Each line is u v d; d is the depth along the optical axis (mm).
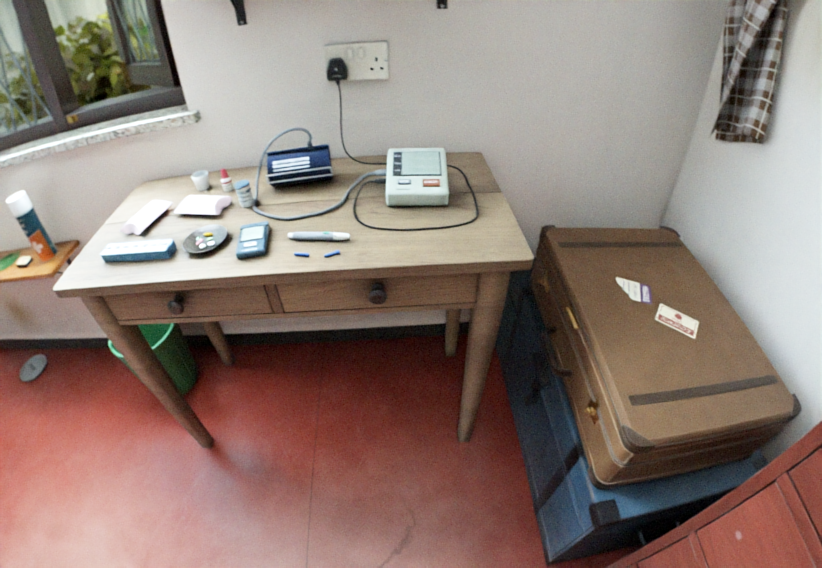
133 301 729
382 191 853
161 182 965
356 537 986
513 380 1238
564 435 827
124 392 1329
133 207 872
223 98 891
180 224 794
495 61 874
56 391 1314
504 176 1090
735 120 796
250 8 755
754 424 560
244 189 801
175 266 684
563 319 865
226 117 926
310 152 845
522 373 1140
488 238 715
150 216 790
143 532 955
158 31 841
